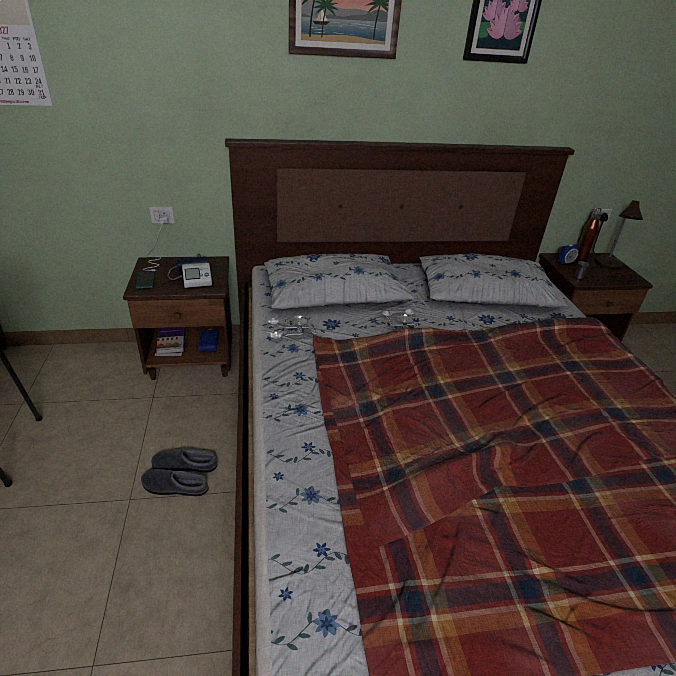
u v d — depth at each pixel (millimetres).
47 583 1660
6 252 2404
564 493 1407
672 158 2607
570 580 1189
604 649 1065
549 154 2443
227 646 1536
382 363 1835
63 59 1982
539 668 1028
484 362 1889
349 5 2005
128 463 2093
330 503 1342
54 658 1477
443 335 1997
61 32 1930
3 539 1779
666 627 1110
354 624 1087
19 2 1853
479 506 1356
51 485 1980
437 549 1241
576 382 1820
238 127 2226
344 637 1064
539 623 1099
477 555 1236
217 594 1666
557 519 1335
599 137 2485
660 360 2931
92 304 2630
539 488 1418
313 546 1235
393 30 2075
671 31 2238
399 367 1832
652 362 2910
